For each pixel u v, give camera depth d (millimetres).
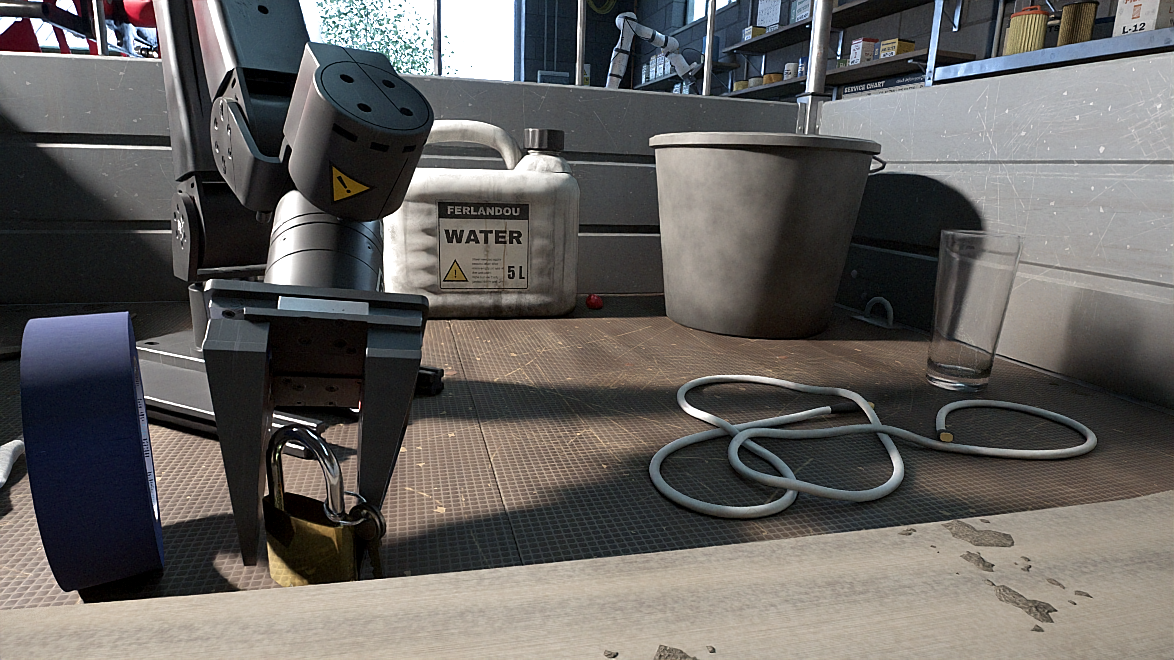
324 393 339
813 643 205
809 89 1063
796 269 756
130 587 285
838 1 3339
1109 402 593
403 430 344
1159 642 207
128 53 1466
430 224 793
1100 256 626
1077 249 649
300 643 196
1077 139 643
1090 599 230
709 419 489
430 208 789
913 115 857
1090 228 635
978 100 757
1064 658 200
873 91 3101
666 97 996
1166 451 481
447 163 932
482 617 212
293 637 199
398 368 297
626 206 1022
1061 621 218
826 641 206
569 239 839
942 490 408
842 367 678
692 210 772
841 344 776
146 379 482
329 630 203
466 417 503
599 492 392
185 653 190
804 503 386
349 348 316
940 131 814
